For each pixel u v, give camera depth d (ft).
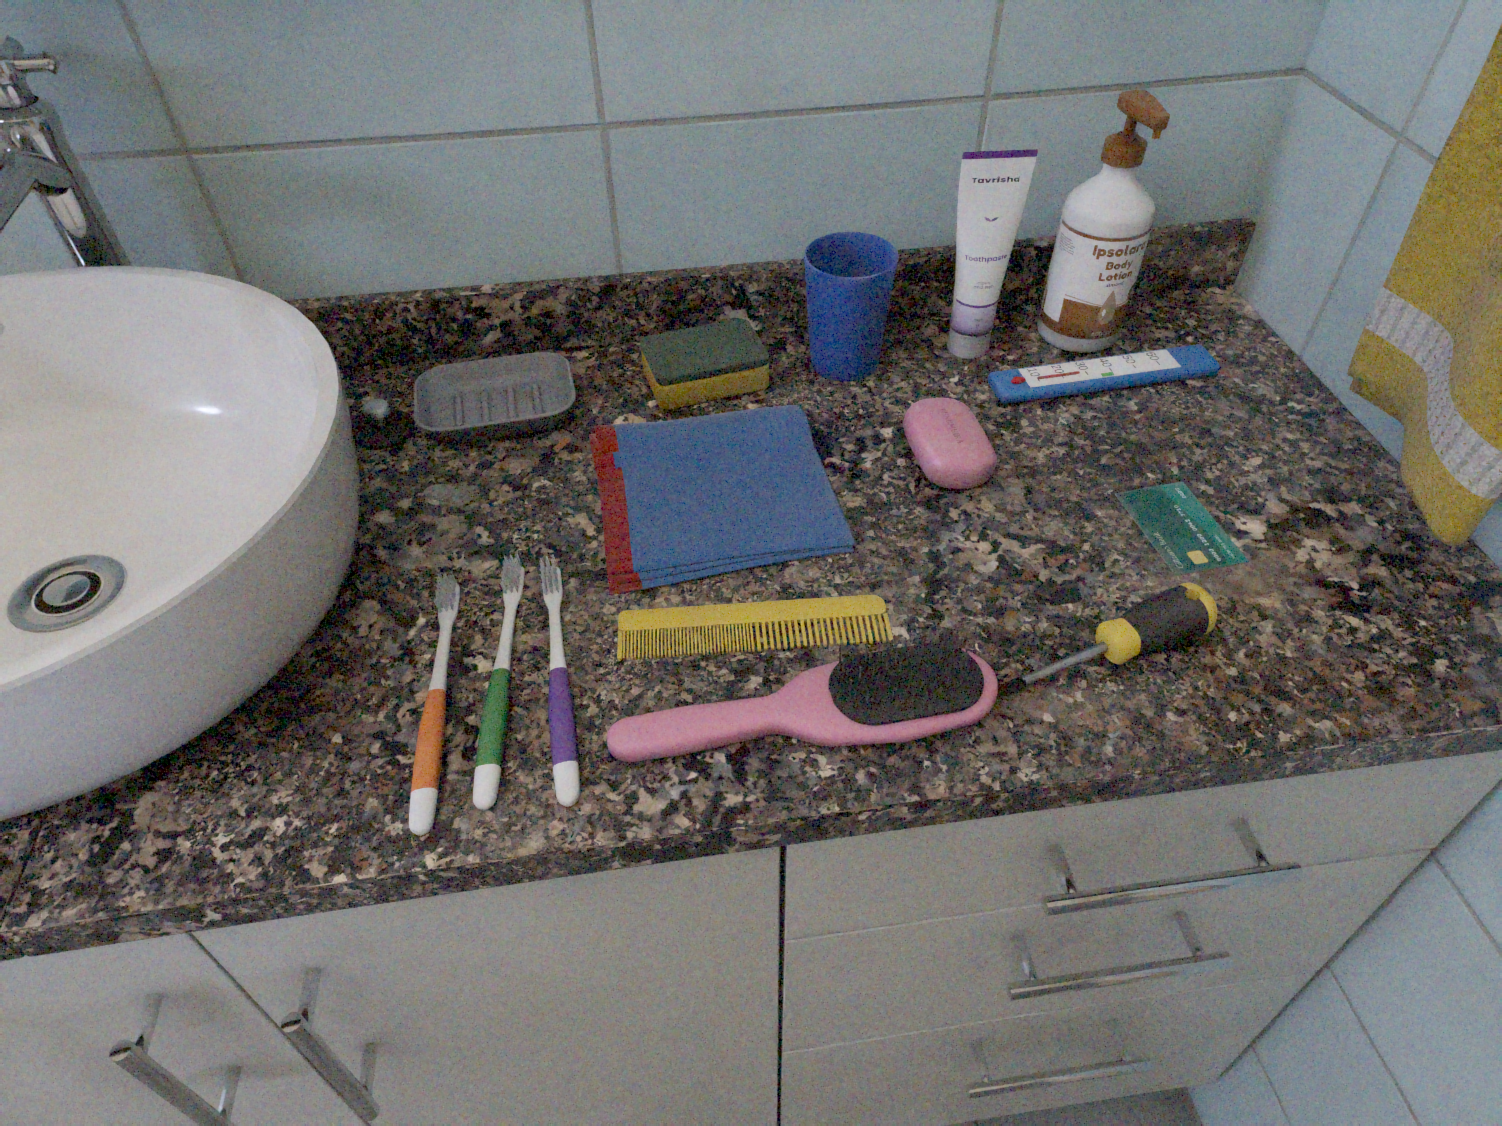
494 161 2.513
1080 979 2.394
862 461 2.496
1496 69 1.825
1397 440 2.469
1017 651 2.062
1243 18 2.540
